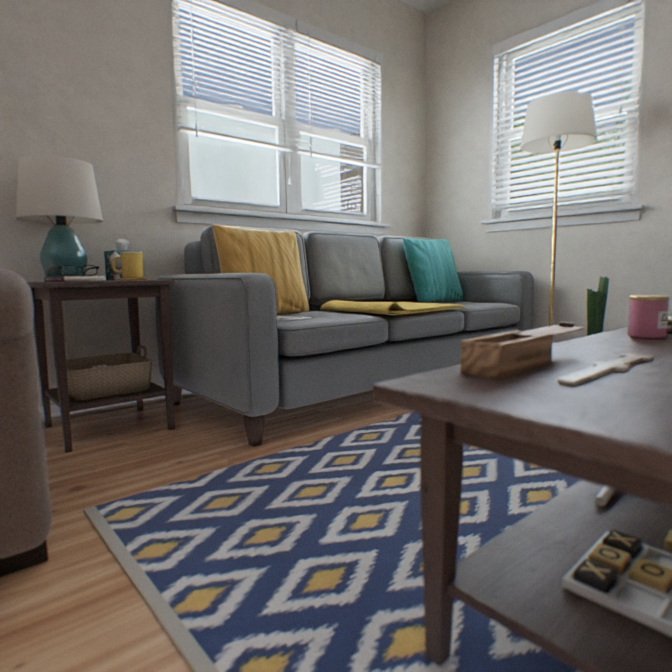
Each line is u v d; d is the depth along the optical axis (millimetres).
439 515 694
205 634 805
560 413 537
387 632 805
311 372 1814
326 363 1858
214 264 2120
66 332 2059
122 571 990
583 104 2365
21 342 913
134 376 1855
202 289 1802
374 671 724
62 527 1168
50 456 1640
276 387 1695
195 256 2208
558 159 2543
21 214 1738
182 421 2026
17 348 907
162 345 1874
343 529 1138
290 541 1089
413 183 3418
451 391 645
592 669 557
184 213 2340
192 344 1927
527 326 2820
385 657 751
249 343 1619
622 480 509
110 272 2019
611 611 647
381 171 3202
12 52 1844
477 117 3131
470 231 3254
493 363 720
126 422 2020
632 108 2441
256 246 2083
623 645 586
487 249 3169
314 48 2870
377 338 1995
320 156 2854
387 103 3182
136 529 1147
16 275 943
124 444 1752
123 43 2101
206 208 2373
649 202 2434
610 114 2513
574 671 716
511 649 762
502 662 737
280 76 2729
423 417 698
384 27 3105
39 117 1923
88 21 2004
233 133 2456
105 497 1328
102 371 1773
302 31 2660
